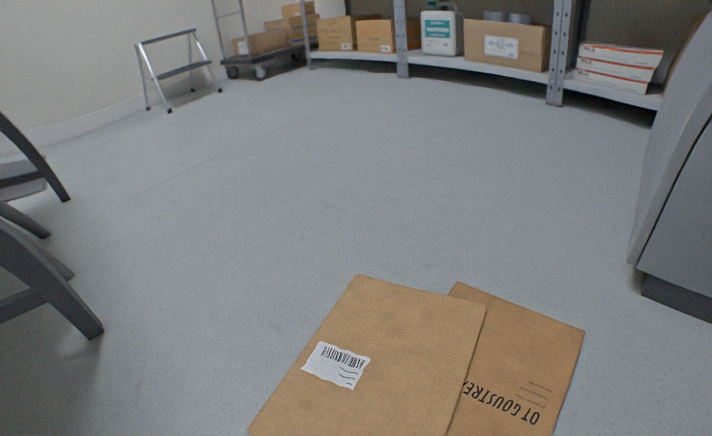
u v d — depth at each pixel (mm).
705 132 305
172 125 1451
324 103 1407
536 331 427
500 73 1344
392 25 1633
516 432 316
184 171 969
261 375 411
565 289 486
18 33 1397
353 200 746
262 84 1930
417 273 550
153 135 1367
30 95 1472
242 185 849
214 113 1503
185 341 456
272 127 1208
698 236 352
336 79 1805
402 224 661
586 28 1287
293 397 379
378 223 670
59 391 381
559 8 1025
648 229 398
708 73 311
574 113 1177
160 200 831
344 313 486
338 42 1934
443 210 690
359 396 374
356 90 1551
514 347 411
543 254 557
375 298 506
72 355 427
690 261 371
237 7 2148
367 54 1779
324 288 537
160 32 1823
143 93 1897
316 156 954
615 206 654
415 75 1756
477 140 973
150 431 336
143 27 1731
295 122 1228
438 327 448
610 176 763
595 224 610
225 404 374
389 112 1233
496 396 358
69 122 1611
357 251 606
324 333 459
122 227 736
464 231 629
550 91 1228
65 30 1483
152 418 350
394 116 1191
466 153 903
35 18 1414
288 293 533
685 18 1070
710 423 301
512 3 1474
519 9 1468
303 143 1045
